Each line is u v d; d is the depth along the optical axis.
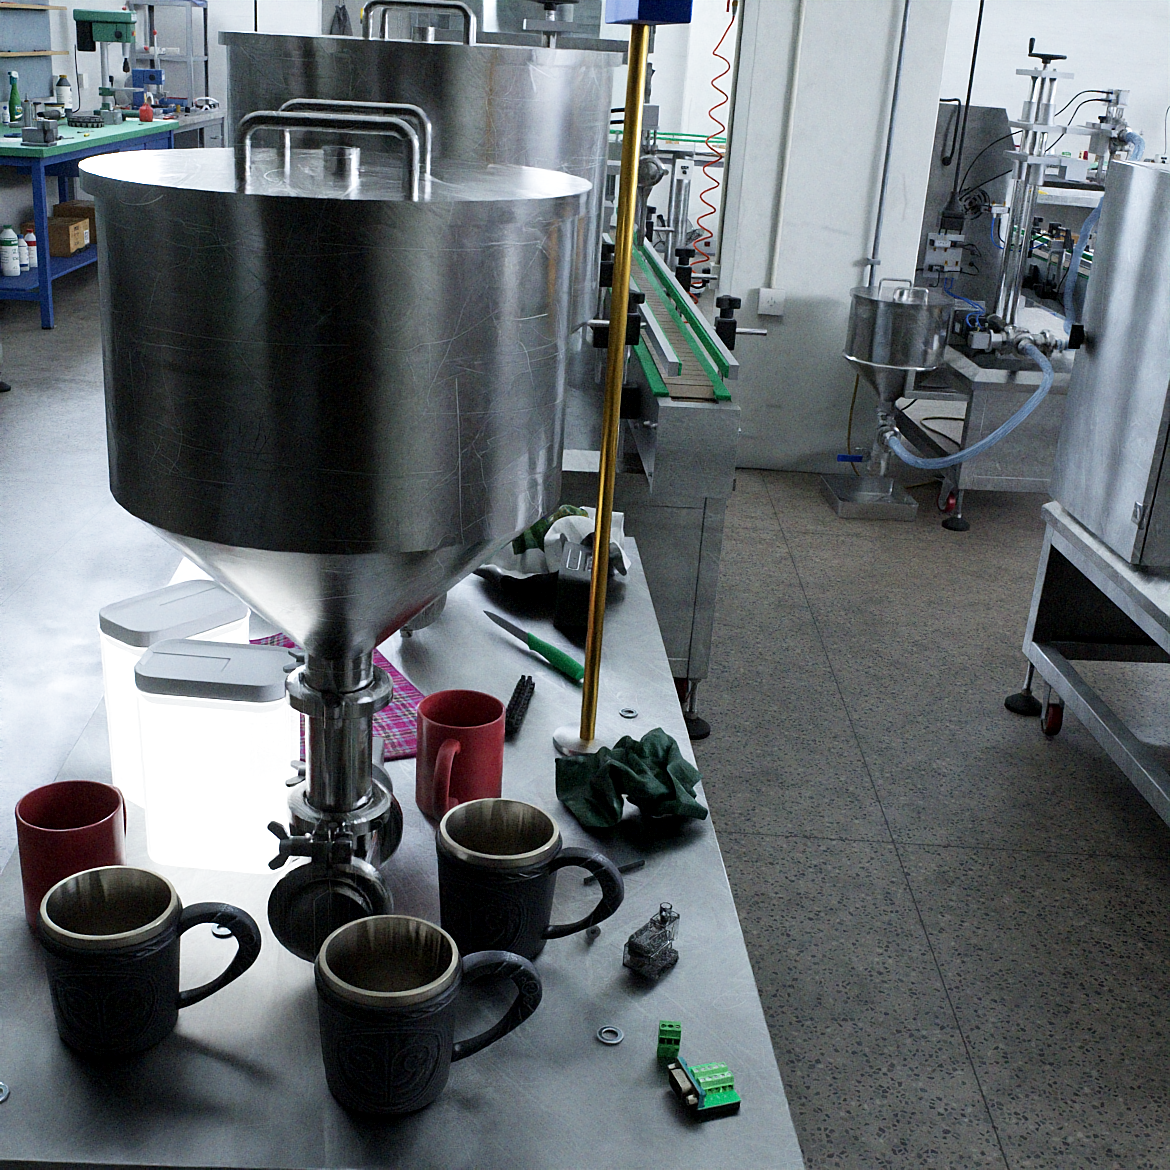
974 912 2.526
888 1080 2.095
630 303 2.540
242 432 0.843
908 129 4.644
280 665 1.183
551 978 1.102
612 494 1.366
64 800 1.148
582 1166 0.918
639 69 1.217
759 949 2.387
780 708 3.266
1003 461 4.517
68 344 6.344
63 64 8.451
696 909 1.202
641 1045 1.034
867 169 4.696
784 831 2.753
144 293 0.843
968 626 3.809
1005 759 3.092
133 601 1.291
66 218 7.691
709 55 9.812
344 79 1.343
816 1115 2.017
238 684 1.139
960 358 4.593
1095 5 9.792
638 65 1.216
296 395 0.831
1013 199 4.898
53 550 3.931
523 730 1.492
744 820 2.784
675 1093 0.979
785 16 4.525
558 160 1.427
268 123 0.834
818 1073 2.102
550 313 0.902
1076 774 3.044
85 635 3.413
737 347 4.934
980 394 4.426
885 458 4.681
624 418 2.611
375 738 1.289
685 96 9.920
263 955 1.107
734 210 4.885
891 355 4.419
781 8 4.517
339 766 1.072
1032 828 2.817
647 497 2.902
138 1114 0.936
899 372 4.438
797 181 4.718
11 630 3.414
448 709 1.351
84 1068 0.974
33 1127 0.918
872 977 2.331
